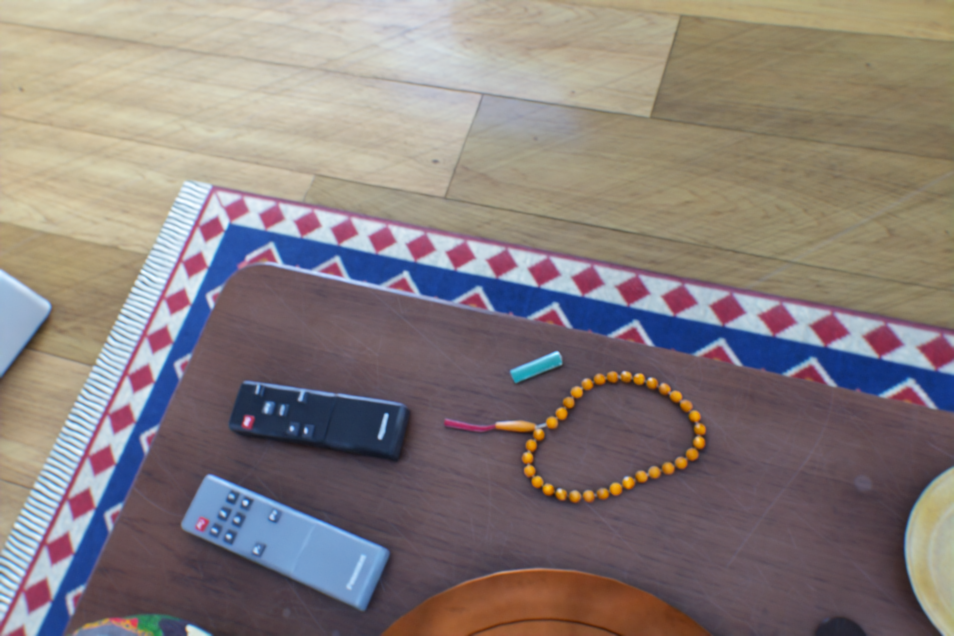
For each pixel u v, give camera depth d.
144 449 1.349
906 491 0.692
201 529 0.769
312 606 0.748
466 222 1.402
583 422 0.763
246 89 1.599
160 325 1.430
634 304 1.283
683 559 0.704
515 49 1.514
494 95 1.486
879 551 0.679
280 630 0.745
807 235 1.280
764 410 0.736
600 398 0.768
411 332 0.828
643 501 0.727
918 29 1.374
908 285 1.224
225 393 0.842
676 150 1.377
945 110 1.314
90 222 1.551
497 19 1.547
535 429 0.764
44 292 1.512
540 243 1.361
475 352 0.808
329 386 0.823
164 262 1.477
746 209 1.315
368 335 0.836
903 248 1.245
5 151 1.655
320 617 0.743
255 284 0.883
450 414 0.789
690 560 0.703
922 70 1.346
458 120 1.480
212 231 1.482
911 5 1.393
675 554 0.707
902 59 1.360
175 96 1.626
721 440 0.734
